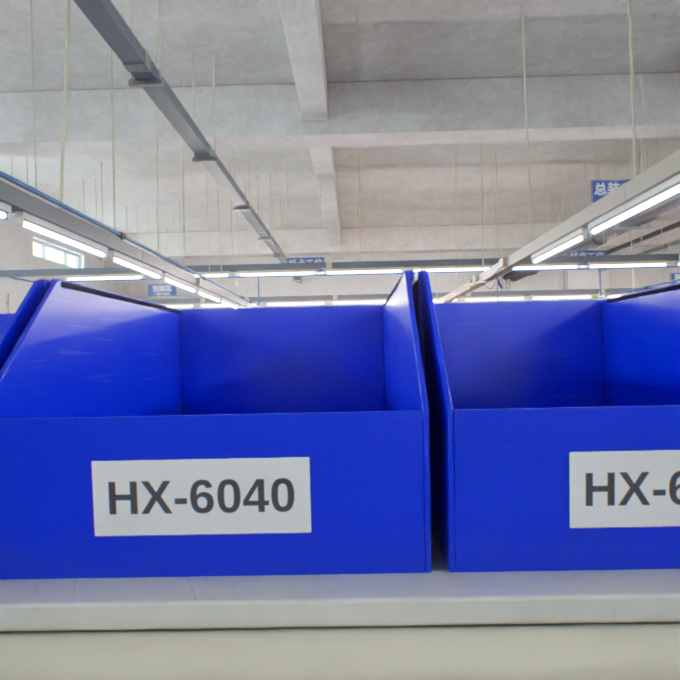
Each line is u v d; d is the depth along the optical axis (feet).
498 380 2.077
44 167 33.522
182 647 0.841
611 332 2.005
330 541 0.960
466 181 38.129
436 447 1.076
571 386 2.073
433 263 32.332
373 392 2.084
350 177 36.709
